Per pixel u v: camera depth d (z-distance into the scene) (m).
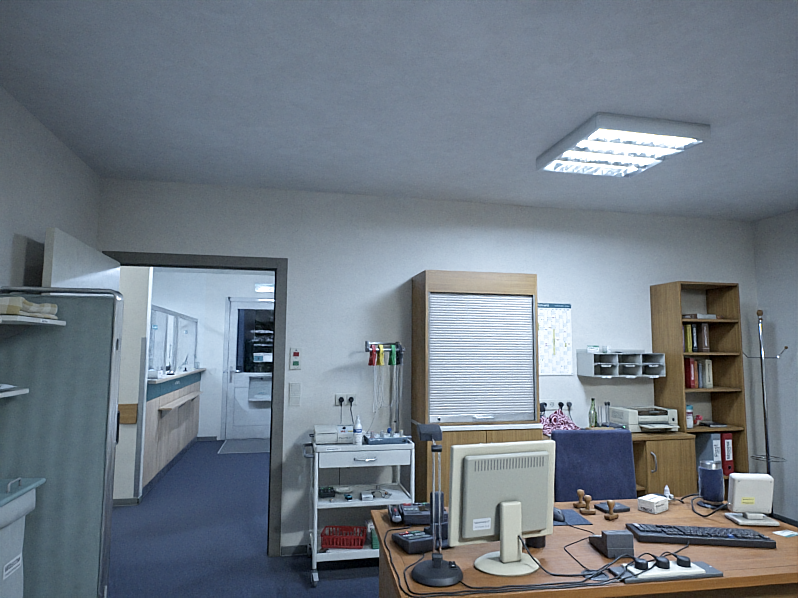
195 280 8.072
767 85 2.239
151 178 3.549
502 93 2.335
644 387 4.234
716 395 4.287
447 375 3.514
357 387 3.757
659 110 2.486
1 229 2.324
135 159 3.189
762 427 4.433
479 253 4.047
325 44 1.967
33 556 2.139
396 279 3.891
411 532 1.824
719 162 3.167
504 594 1.438
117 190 3.546
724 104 2.418
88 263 2.898
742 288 4.522
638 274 4.321
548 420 3.900
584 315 4.183
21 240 2.503
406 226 3.945
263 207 3.738
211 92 2.343
